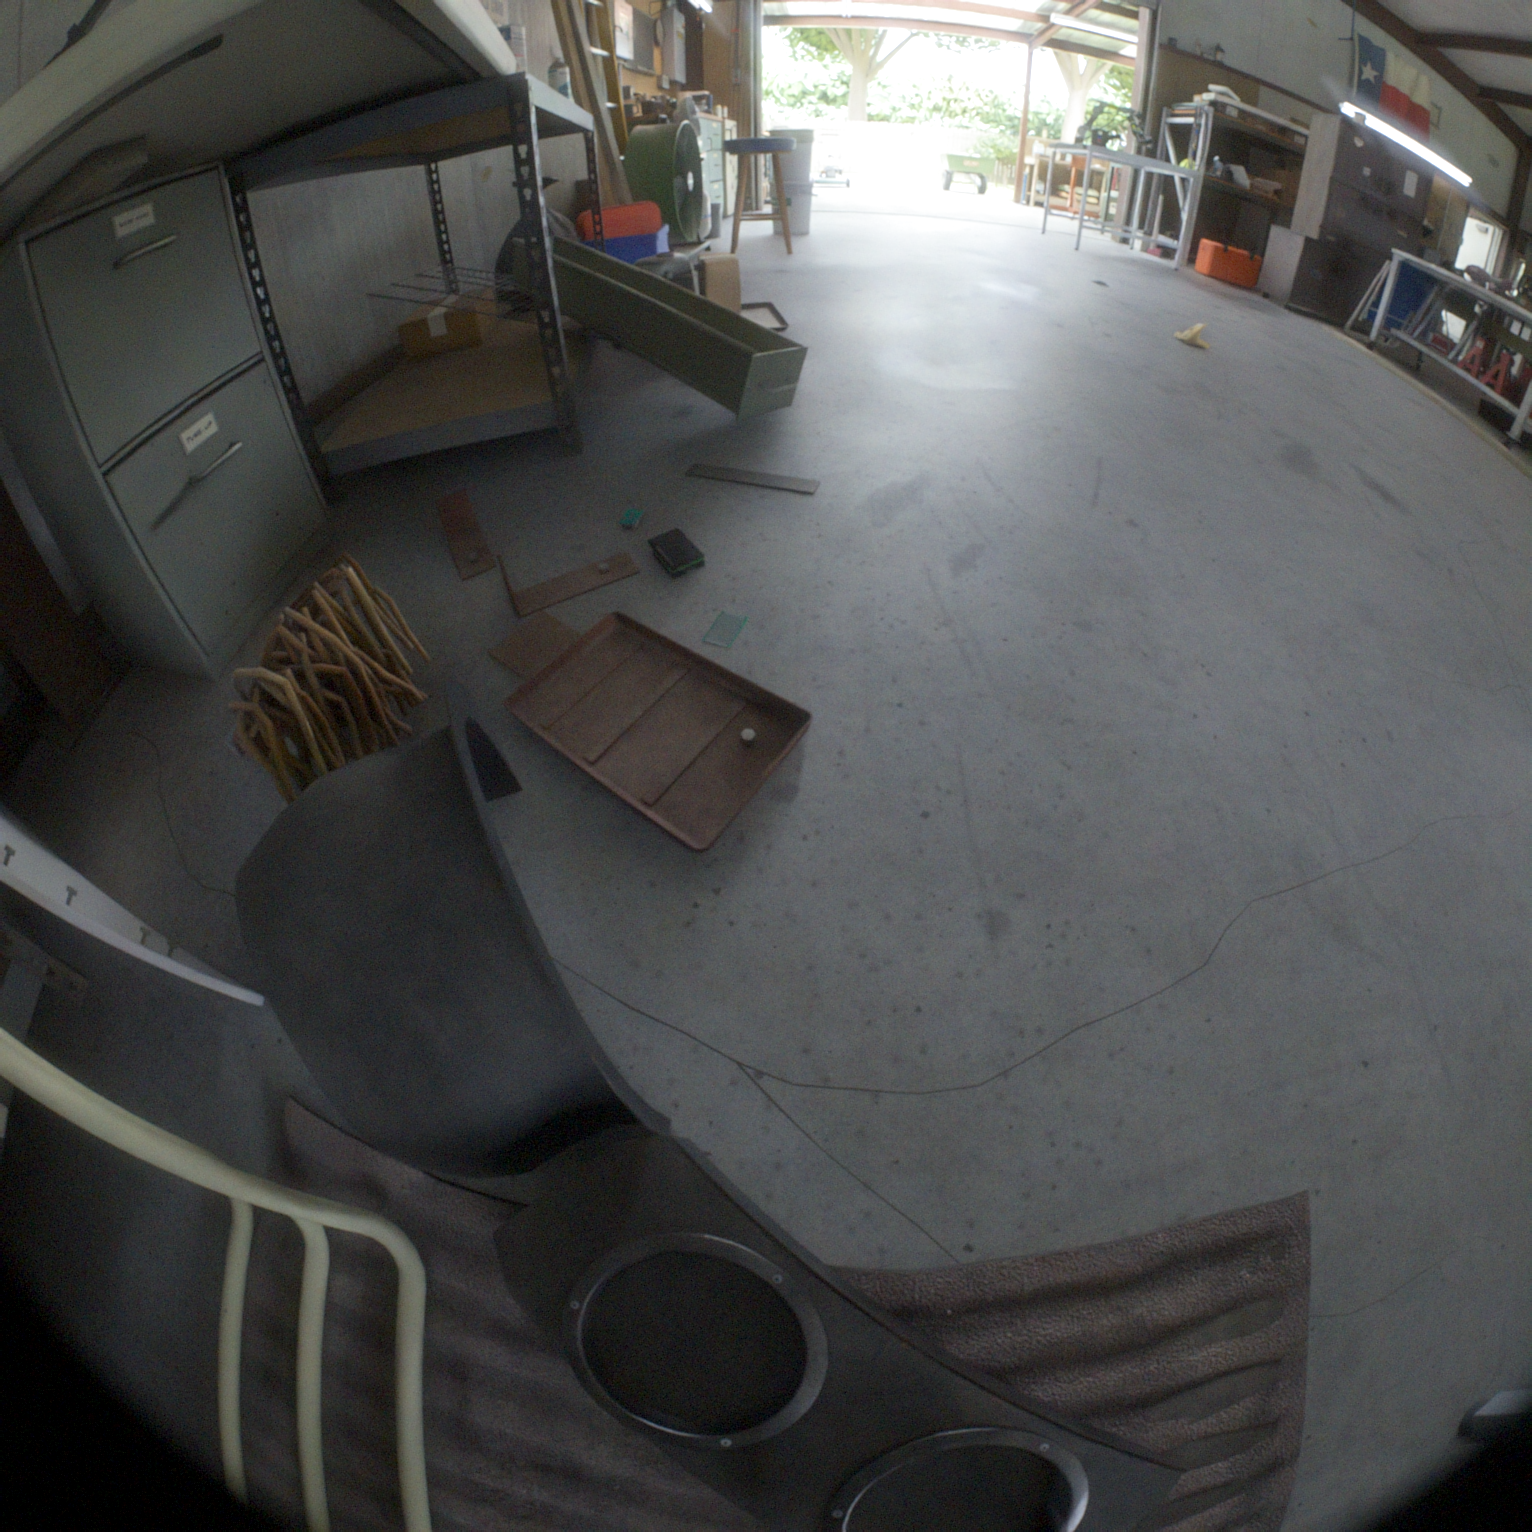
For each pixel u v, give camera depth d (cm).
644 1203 26.4
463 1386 15.5
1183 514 104.7
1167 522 102.1
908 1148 35.9
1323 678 72.8
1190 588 87.7
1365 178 266.0
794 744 63.9
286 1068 32.7
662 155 235.4
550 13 206.6
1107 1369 19.2
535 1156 31.2
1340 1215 23.8
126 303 39.7
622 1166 28.1
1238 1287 21.8
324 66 39.4
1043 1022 43.2
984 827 58.1
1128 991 44.5
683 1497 11.2
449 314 135.7
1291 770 61.3
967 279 260.6
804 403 134.9
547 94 85.4
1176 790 60.4
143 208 36.5
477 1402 14.6
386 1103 25.9
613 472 110.4
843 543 93.6
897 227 419.9
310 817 32.4
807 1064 41.2
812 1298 22.2
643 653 74.7
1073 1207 30.9
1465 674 72.4
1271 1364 14.6
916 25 687.8
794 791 61.1
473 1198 29.0
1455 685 70.6
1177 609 83.7
